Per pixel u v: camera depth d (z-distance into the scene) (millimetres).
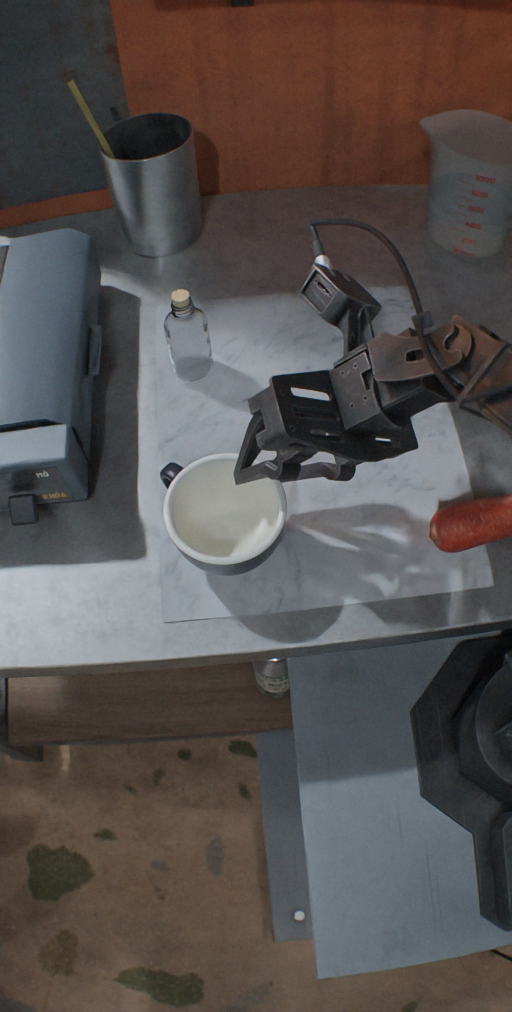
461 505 541
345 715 645
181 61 640
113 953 1074
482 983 1011
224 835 1178
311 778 620
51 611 559
